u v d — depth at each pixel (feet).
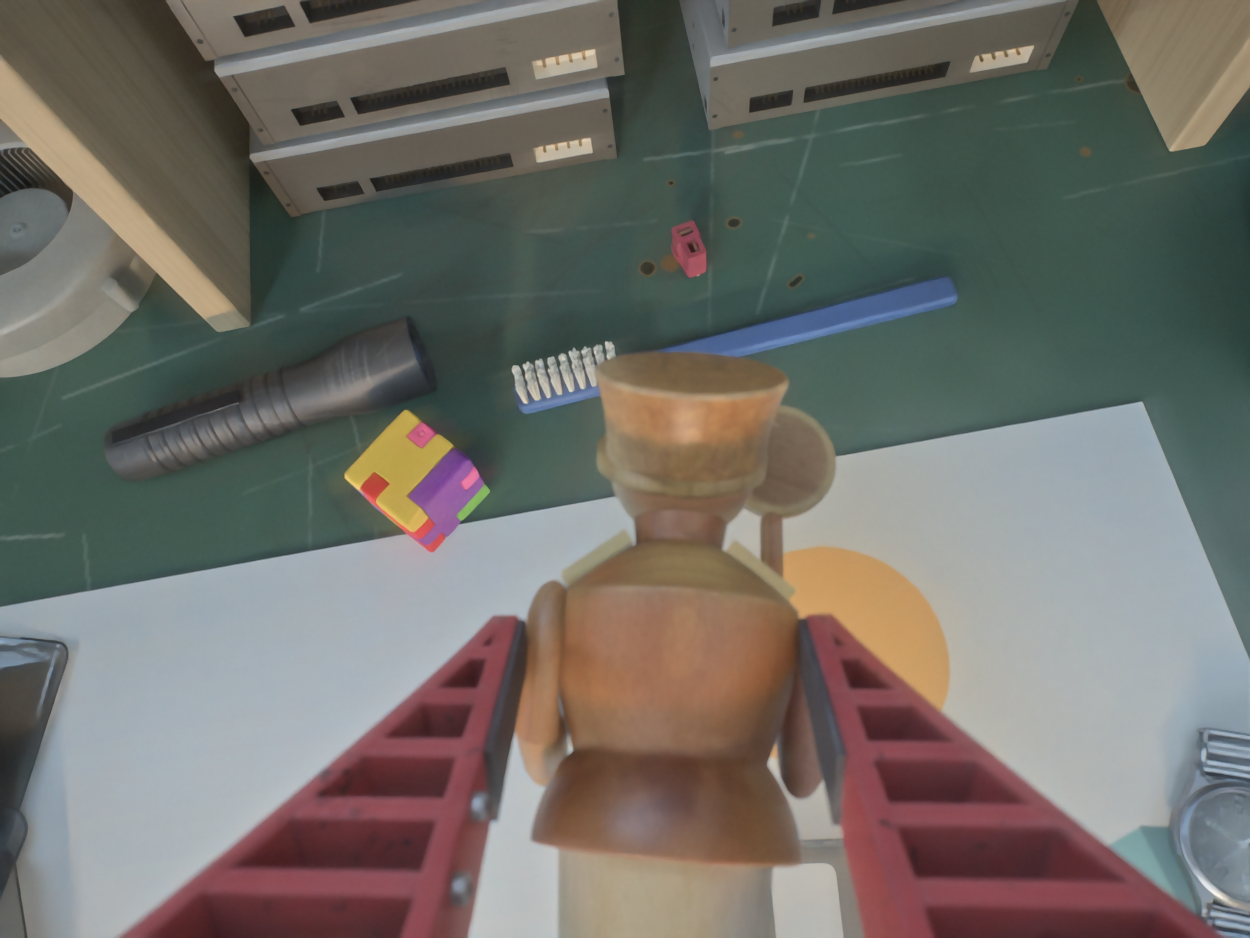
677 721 0.414
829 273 1.182
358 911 0.303
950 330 1.136
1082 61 1.262
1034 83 1.257
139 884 0.992
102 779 1.037
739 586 0.434
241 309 1.216
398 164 1.232
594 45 1.107
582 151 1.266
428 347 1.202
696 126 1.288
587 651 0.435
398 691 1.040
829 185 1.231
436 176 1.276
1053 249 1.162
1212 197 1.166
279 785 1.015
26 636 1.109
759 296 1.180
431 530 1.048
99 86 0.954
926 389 1.111
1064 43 1.276
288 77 1.080
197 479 1.167
